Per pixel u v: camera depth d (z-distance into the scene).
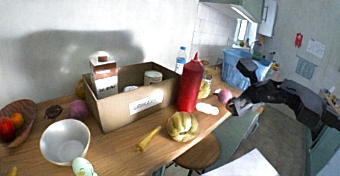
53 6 0.306
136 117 0.436
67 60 0.445
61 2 0.322
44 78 0.390
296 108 0.185
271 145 1.445
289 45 1.924
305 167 0.935
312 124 0.138
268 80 0.254
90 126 0.377
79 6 0.384
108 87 0.393
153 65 0.646
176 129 0.355
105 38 0.528
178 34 0.809
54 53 0.391
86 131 0.290
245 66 0.289
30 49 0.303
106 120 0.348
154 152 0.341
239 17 1.022
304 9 1.405
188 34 0.867
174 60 0.885
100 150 0.308
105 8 0.463
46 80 0.400
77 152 0.270
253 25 1.903
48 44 0.357
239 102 0.315
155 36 0.705
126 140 0.362
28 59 0.308
